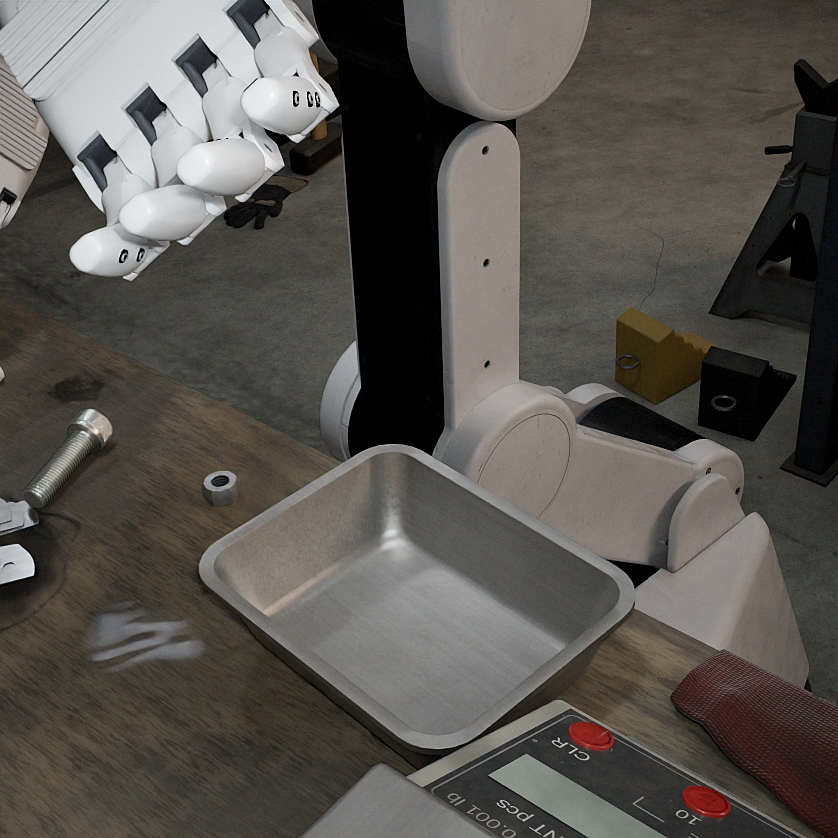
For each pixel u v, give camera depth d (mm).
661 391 2329
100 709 663
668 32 3687
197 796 617
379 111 1071
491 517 692
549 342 2515
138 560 749
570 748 542
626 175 3030
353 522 729
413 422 1221
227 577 678
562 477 1280
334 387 1289
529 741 541
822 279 1965
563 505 1302
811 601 1939
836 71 3408
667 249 2758
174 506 784
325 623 698
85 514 784
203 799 616
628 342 2325
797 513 2091
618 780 527
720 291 2530
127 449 831
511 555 689
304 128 336
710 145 3122
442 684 659
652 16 3789
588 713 641
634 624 685
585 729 555
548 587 675
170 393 877
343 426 1285
